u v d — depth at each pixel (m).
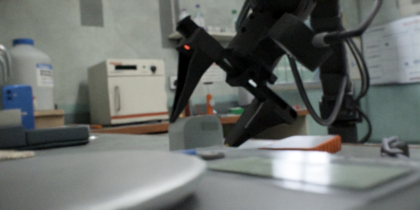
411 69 3.573
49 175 0.118
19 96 0.969
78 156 0.167
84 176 0.110
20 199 0.085
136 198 0.081
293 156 0.194
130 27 2.521
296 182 0.133
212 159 0.204
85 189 0.091
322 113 0.792
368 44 3.932
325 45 0.306
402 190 0.115
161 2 2.667
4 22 2.094
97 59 2.381
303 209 0.101
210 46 0.363
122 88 2.011
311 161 0.175
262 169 0.161
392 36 3.711
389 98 3.789
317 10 0.686
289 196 0.116
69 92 2.272
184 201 0.120
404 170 0.136
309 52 0.318
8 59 1.115
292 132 2.715
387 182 0.122
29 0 2.175
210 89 2.861
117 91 1.994
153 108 2.106
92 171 0.119
